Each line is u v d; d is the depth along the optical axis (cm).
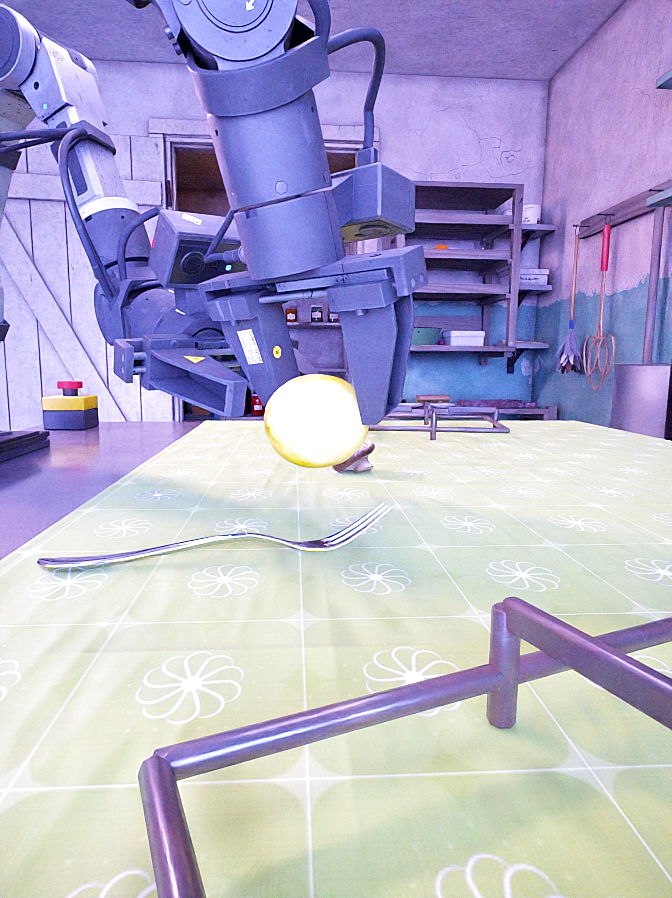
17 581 29.6
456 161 268.6
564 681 20.6
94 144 52.7
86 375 257.7
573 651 15.0
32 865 13.0
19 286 247.6
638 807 14.8
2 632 24.1
